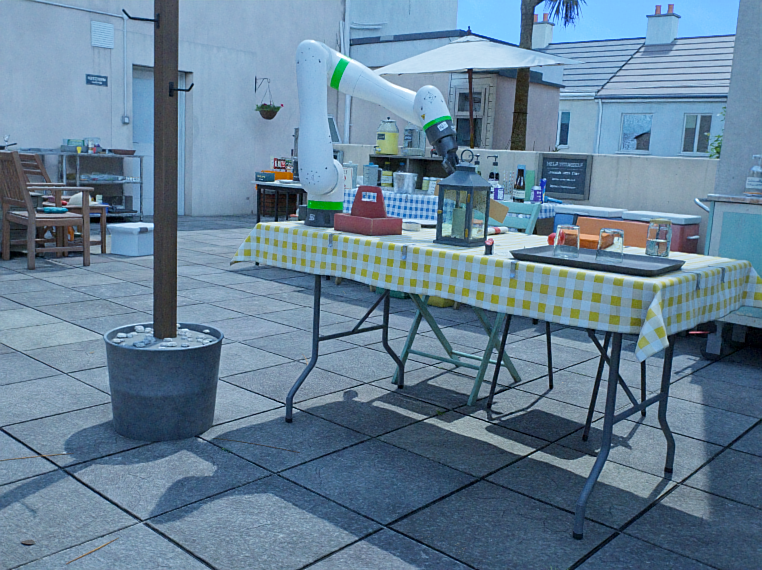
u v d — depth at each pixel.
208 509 2.144
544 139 12.238
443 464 2.553
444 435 2.813
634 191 4.949
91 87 9.610
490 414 3.071
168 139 2.591
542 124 12.123
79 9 9.351
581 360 3.999
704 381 3.718
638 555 2.011
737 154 4.510
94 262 6.411
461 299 2.201
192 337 2.755
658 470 2.588
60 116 9.370
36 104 9.131
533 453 2.705
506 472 2.506
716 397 3.464
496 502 2.281
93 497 2.180
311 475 2.405
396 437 2.767
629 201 4.978
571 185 5.231
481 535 2.076
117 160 10.017
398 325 4.606
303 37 12.090
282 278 6.091
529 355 4.048
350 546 1.982
